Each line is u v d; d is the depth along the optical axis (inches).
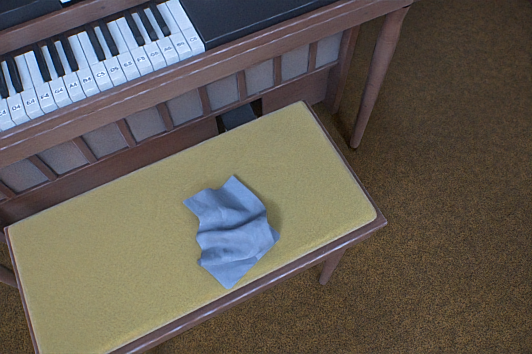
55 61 28.02
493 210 54.32
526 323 48.34
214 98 46.79
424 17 68.73
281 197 31.14
